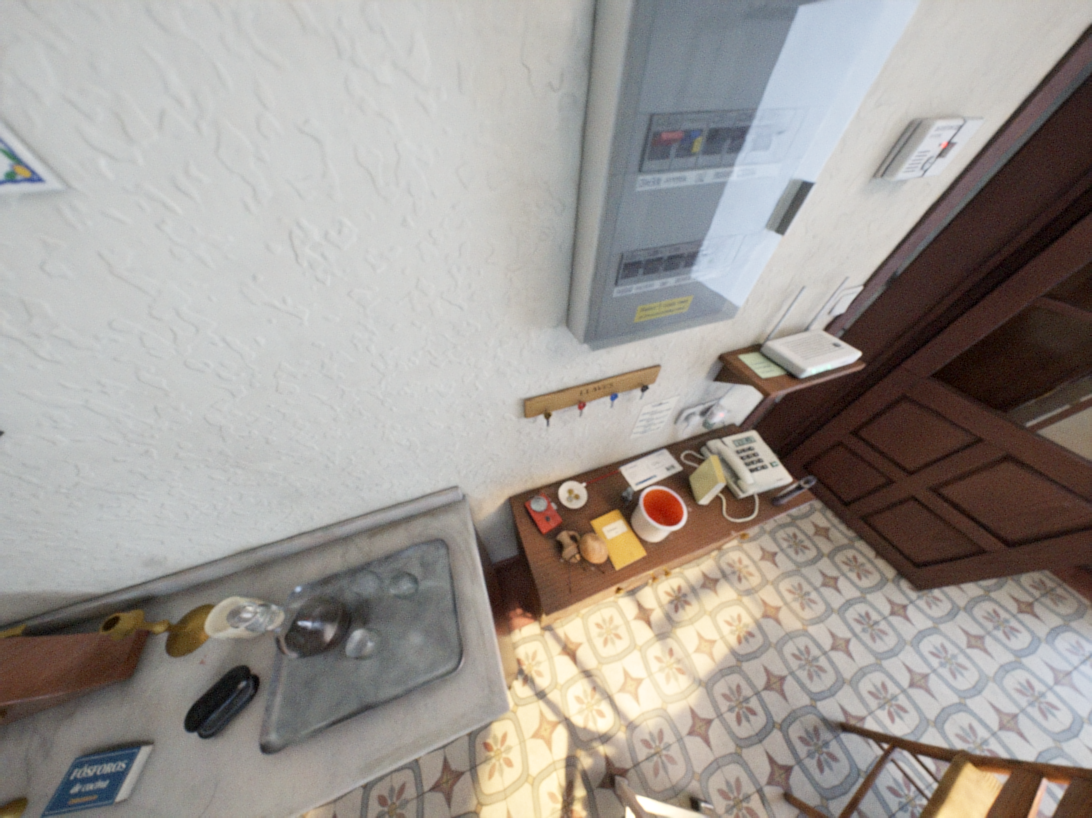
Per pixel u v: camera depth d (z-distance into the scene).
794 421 1.828
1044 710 1.180
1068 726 1.150
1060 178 0.900
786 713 1.182
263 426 0.471
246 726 0.546
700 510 0.931
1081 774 0.642
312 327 0.388
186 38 0.215
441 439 0.643
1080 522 1.000
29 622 0.607
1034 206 0.949
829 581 1.490
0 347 0.301
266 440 0.493
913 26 0.367
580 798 1.047
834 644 1.324
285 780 0.503
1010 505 1.124
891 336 1.332
